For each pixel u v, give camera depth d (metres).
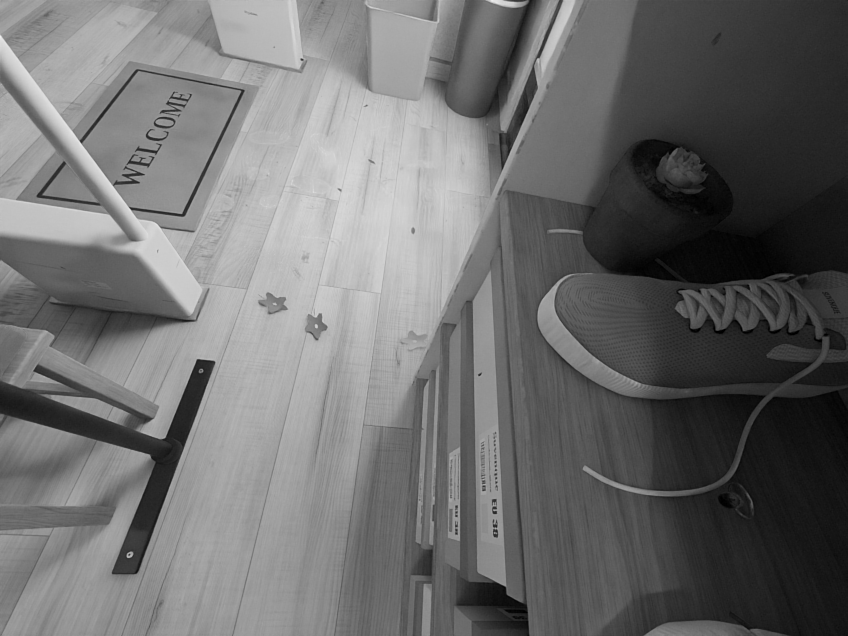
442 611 0.415
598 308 0.238
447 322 0.605
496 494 0.319
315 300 0.977
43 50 1.238
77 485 0.687
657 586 0.208
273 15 1.299
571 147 0.313
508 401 0.311
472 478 0.382
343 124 1.361
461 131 1.487
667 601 0.205
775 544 0.233
